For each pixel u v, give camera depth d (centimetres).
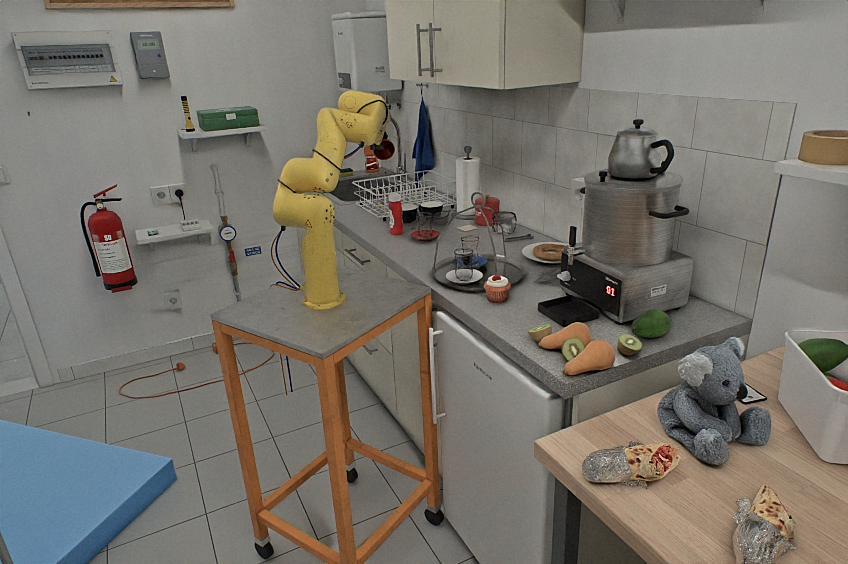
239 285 344.0
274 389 300.7
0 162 274.8
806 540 92.4
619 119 177.8
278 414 280.5
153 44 280.1
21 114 272.4
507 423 154.7
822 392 106.5
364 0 323.0
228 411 284.8
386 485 233.0
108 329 319.7
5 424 266.3
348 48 285.7
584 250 153.4
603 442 115.2
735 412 113.4
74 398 302.4
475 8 179.2
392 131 326.3
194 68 297.0
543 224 221.9
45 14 264.6
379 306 167.5
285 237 346.9
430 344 178.3
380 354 252.2
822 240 133.8
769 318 149.1
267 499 200.0
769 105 137.1
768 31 134.7
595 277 155.9
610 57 176.8
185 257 325.1
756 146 141.8
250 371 318.3
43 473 234.6
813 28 126.5
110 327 319.8
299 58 317.6
